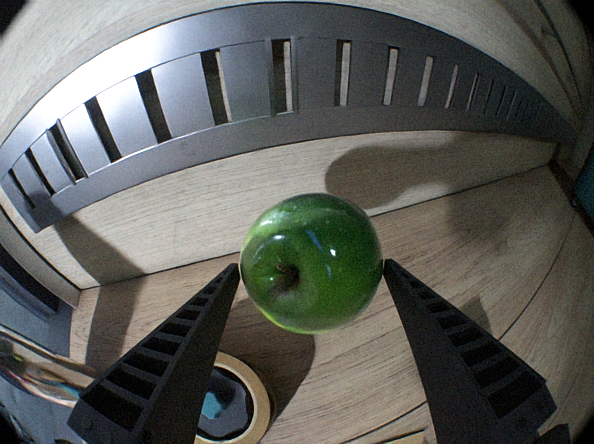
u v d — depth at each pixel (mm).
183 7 83
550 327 163
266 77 138
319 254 86
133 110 118
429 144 258
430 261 283
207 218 242
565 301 178
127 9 62
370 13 110
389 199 324
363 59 143
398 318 234
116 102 106
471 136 267
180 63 108
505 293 230
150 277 276
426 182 321
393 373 192
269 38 115
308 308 88
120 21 67
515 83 176
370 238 95
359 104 176
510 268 257
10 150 57
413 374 187
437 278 264
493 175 392
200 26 93
